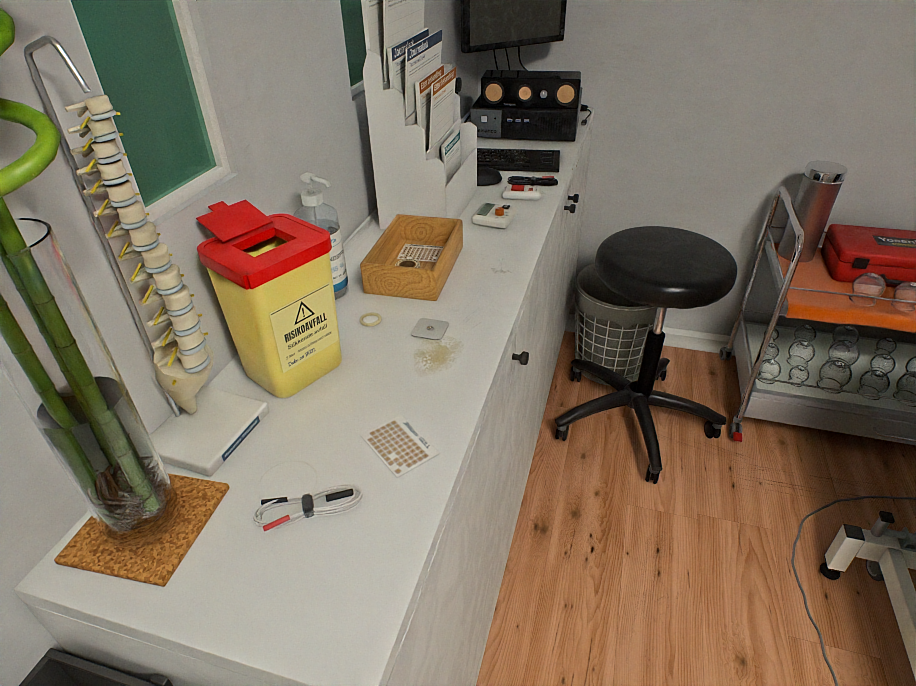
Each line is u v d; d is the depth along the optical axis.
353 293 1.007
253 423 0.743
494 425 0.890
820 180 1.627
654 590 1.479
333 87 1.040
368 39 1.003
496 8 1.550
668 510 1.671
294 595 0.567
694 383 2.105
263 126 0.862
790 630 1.391
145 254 0.574
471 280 1.033
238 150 0.816
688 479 1.759
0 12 0.349
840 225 1.752
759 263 2.028
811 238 1.723
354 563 0.593
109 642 0.589
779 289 1.670
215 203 0.765
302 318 0.750
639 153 1.930
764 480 1.749
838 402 1.744
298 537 0.619
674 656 1.349
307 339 0.772
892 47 1.587
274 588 0.573
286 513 0.644
